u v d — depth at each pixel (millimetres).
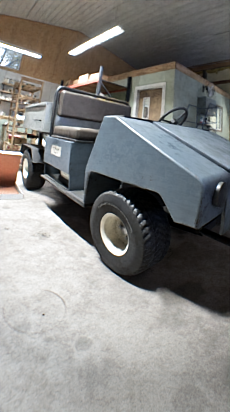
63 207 1596
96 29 7801
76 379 230
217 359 316
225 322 474
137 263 720
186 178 678
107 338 394
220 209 762
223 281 745
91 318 475
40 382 198
